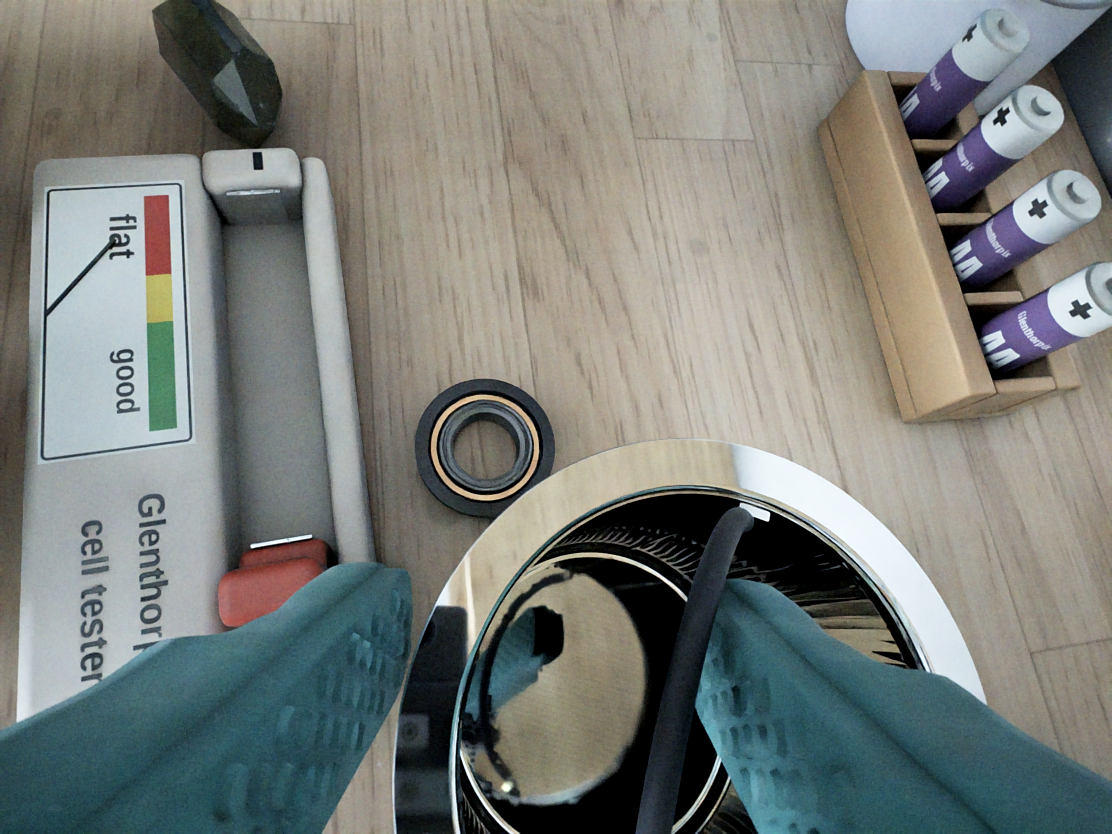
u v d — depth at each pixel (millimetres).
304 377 157
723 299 195
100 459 128
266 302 161
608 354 183
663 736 65
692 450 102
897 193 189
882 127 193
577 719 151
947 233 191
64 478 126
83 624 119
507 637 153
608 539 155
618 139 207
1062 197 156
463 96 201
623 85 214
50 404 129
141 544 125
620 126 209
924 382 184
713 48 227
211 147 180
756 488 101
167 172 150
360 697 68
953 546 183
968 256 180
